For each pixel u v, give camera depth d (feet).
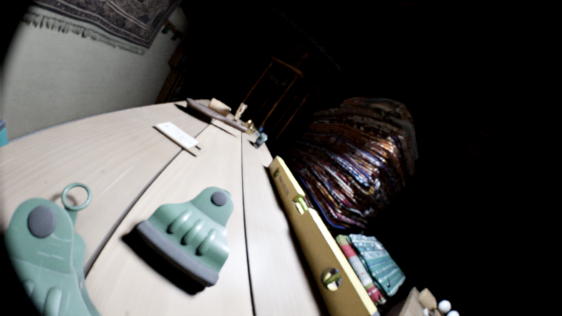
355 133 3.115
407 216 8.125
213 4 4.651
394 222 8.202
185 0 2.971
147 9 2.059
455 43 3.611
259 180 1.140
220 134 1.499
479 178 6.226
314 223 0.698
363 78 13.989
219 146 1.208
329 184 3.094
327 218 2.593
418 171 15.695
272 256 0.521
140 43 2.756
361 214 2.711
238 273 0.368
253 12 8.896
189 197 0.532
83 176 0.227
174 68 5.856
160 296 0.177
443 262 6.265
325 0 7.669
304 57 4.650
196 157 0.824
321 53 13.262
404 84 10.287
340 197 2.593
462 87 5.251
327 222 2.588
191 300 0.214
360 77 14.159
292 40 12.225
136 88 4.121
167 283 0.216
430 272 3.573
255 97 13.305
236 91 21.623
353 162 2.897
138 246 0.240
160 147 0.649
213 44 8.289
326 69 14.195
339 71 14.521
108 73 2.363
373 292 1.018
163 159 0.598
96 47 1.494
